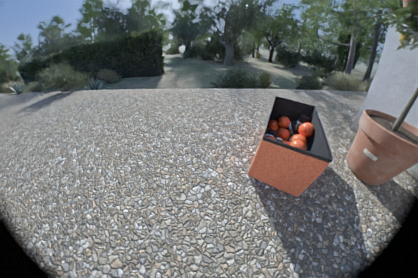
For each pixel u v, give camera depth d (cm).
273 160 35.6
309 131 43.3
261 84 263.8
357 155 32.4
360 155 30.7
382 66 37.9
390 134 18.5
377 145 23.2
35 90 228.4
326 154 26.9
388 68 34.1
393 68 30.9
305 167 28.5
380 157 21.4
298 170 30.3
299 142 39.7
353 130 60.0
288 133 55.9
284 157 32.6
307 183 28.8
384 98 37.6
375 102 43.9
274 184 38.1
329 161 23.0
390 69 32.9
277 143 33.0
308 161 27.5
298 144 39.2
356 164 31.9
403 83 25.7
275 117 70.7
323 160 24.2
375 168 22.7
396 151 15.7
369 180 24.5
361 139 31.9
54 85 126.0
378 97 41.8
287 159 32.0
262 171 40.1
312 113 53.8
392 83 32.3
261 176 41.1
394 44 28.1
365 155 28.0
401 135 17.5
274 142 33.5
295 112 61.2
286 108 64.5
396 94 30.0
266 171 38.9
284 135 56.0
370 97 47.7
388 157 18.4
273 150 34.6
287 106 63.8
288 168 32.5
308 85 190.4
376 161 22.7
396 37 26.1
